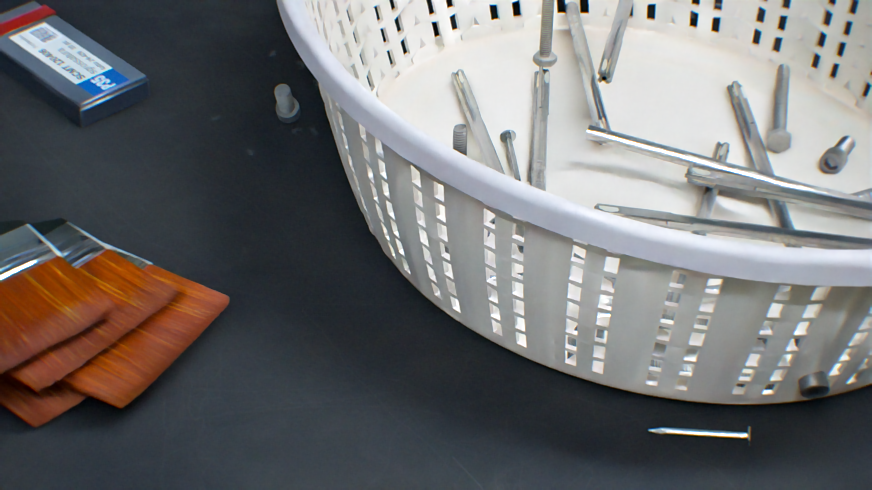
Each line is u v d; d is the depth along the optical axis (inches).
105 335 31.19
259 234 35.29
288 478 30.40
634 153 37.31
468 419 31.52
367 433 31.23
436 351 32.83
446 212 30.97
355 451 30.90
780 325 29.57
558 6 41.74
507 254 30.46
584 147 37.45
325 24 36.15
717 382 30.99
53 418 31.39
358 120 30.99
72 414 31.47
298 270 34.49
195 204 35.97
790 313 29.28
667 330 32.56
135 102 38.49
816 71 38.90
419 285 33.45
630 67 39.71
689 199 36.17
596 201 36.08
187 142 37.54
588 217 28.42
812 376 30.77
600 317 33.45
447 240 31.45
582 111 38.42
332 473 30.50
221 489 30.19
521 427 31.39
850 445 31.18
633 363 31.05
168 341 31.82
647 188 36.43
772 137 37.19
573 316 30.75
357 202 36.10
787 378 30.93
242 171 36.81
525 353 32.35
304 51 32.23
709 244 27.91
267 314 33.52
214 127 37.95
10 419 31.36
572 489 30.31
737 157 37.26
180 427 31.27
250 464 30.63
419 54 39.37
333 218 35.70
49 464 30.56
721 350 30.20
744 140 37.72
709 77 39.46
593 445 31.09
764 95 38.97
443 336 33.14
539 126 37.46
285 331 33.17
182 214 35.73
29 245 32.19
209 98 38.75
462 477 30.48
